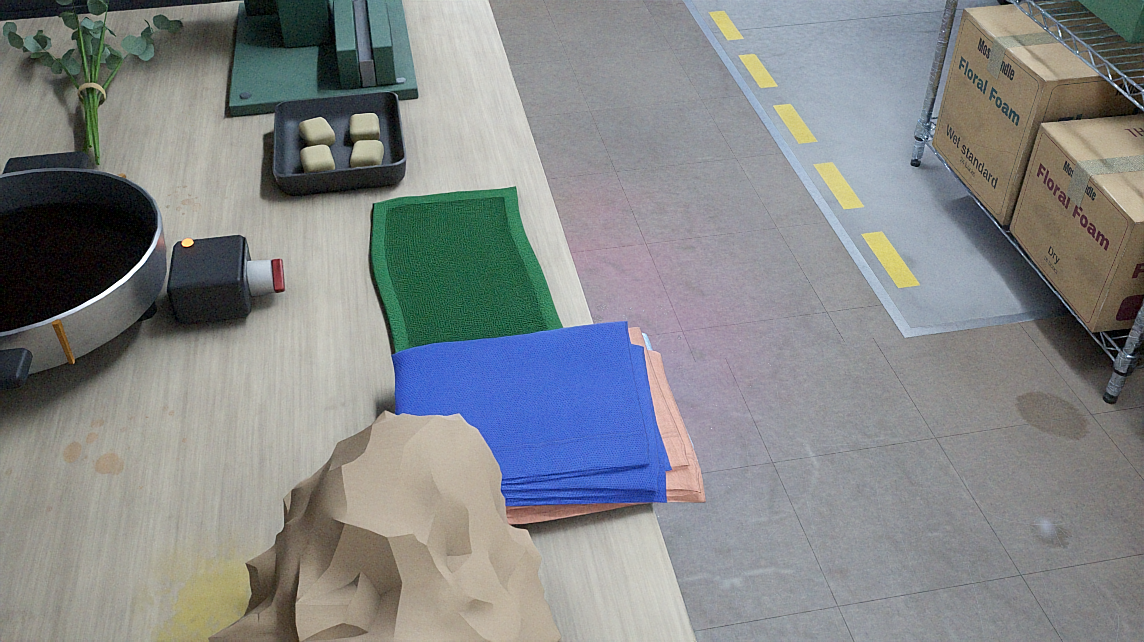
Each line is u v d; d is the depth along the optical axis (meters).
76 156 0.840
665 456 0.660
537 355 0.708
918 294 2.272
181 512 0.648
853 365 2.105
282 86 1.035
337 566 0.470
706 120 2.839
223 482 0.666
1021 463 1.906
